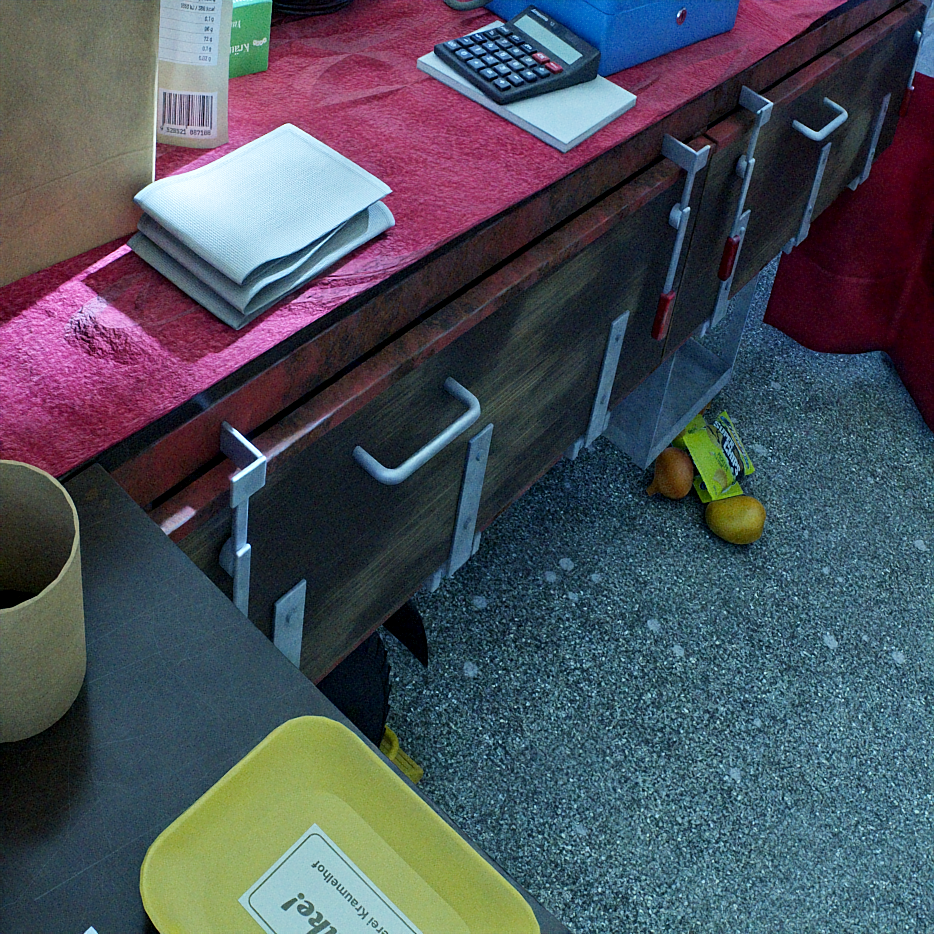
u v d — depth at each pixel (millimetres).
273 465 853
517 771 1668
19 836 542
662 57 1300
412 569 1130
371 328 934
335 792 593
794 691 1864
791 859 1643
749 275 1663
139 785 577
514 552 1959
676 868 1603
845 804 1726
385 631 1795
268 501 873
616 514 2068
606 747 1725
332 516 962
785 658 1910
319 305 866
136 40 808
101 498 701
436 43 1209
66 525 599
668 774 1711
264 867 557
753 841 1654
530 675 1790
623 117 1172
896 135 2192
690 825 1656
